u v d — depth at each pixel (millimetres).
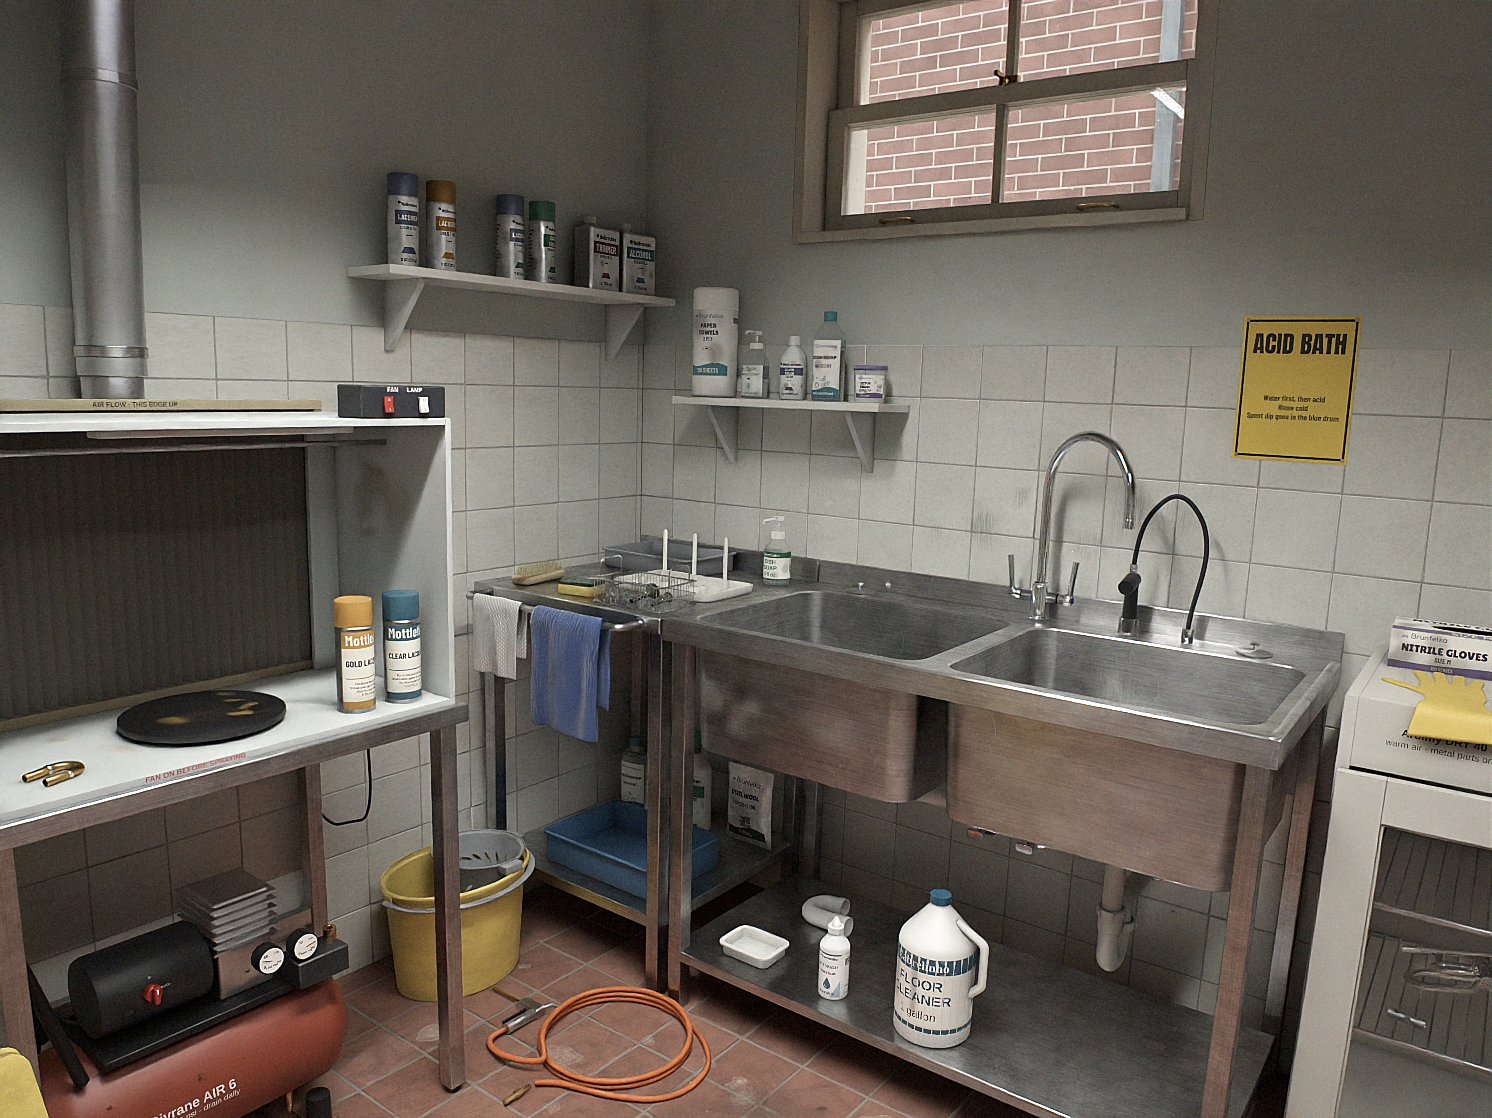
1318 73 1944
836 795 2800
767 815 2754
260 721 1709
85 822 1431
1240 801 1636
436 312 2454
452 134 2425
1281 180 2005
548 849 2664
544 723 2387
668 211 2915
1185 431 2168
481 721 2715
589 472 2916
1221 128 2058
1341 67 1920
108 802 1453
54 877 1926
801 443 2740
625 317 2844
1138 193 2262
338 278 2244
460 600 2614
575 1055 2206
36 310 1791
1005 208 2445
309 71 2130
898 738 1988
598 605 2369
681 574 2696
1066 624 2300
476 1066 2157
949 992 2005
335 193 2213
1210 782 1644
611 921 2777
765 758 2182
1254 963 2200
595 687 2271
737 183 2767
